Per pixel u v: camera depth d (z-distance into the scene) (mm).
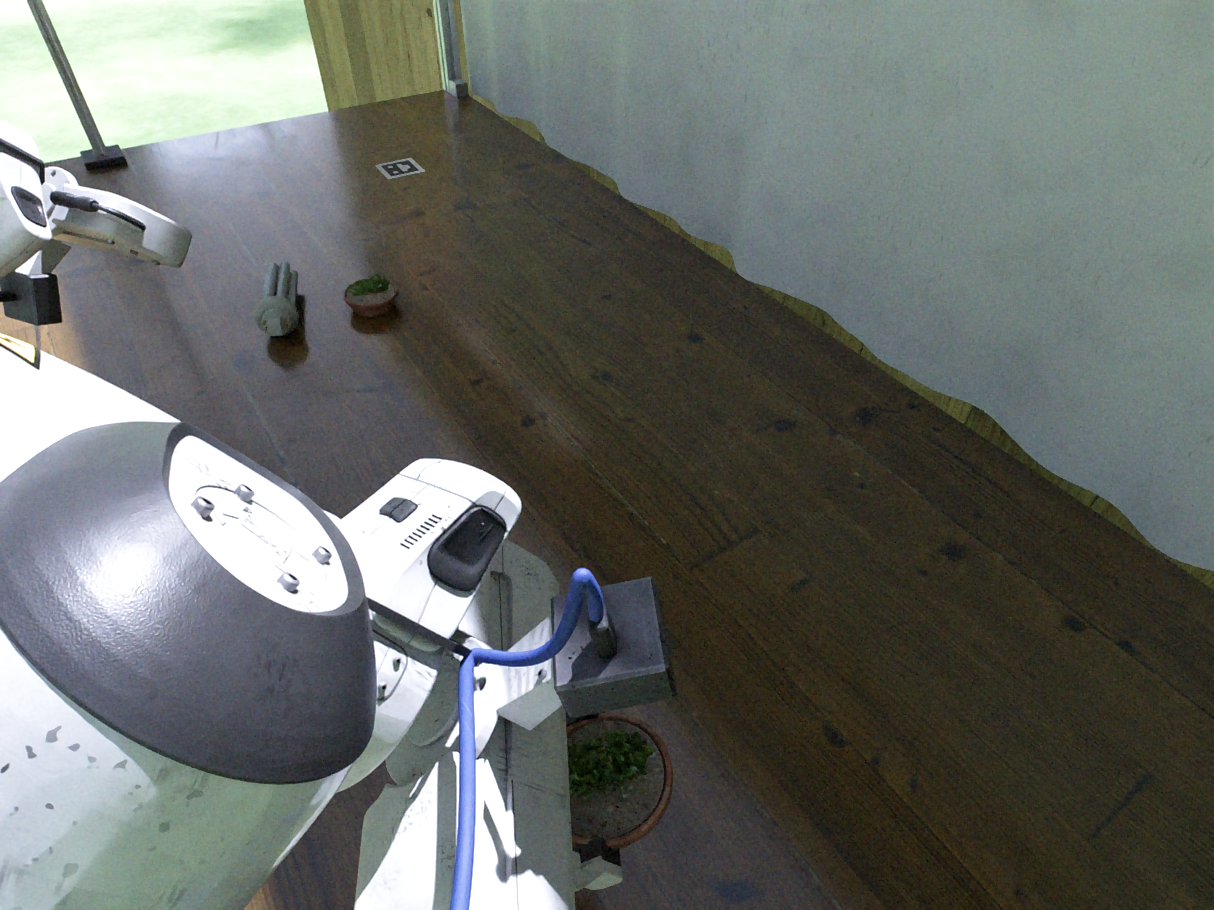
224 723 128
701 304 981
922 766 542
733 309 974
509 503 281
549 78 1268
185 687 125
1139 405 676
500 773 299
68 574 125
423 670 257
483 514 274
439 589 265
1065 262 695
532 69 1353
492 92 1486
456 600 269
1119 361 670
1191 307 612
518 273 1028
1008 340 775
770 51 863
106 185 1200
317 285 996
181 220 1120
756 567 670
